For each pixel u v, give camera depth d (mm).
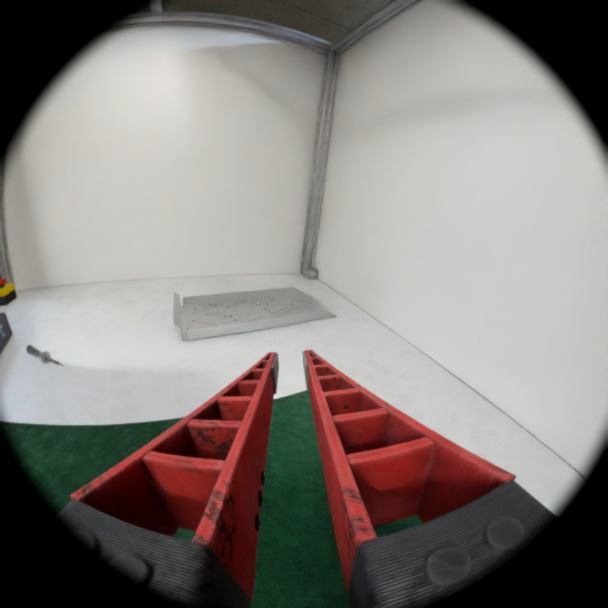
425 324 440
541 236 215
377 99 468
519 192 234
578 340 166
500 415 263
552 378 198
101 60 269
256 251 803
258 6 529
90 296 481
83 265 534
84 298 463
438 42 247
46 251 441
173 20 293
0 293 282
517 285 261
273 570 94
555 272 200
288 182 751
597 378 128
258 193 723
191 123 533
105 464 139
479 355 325
